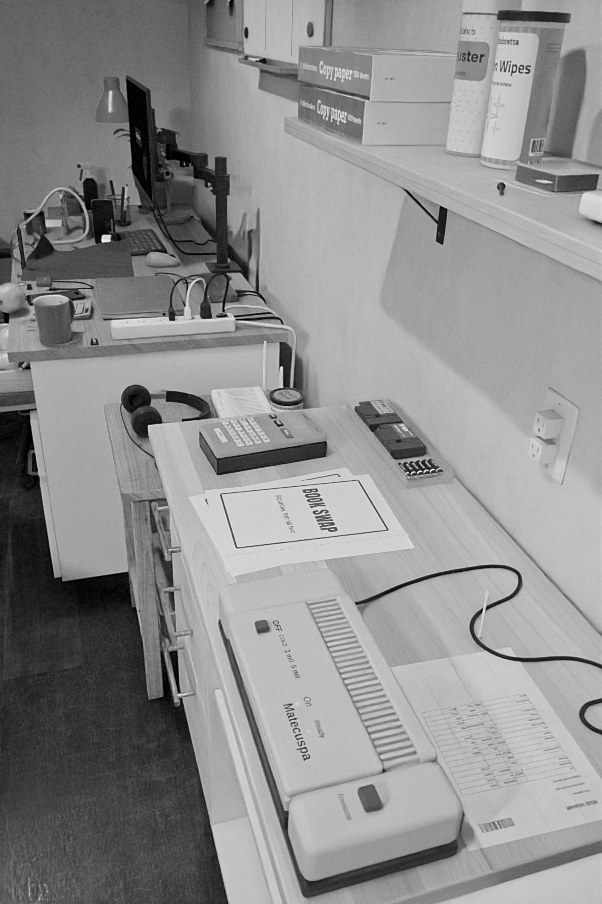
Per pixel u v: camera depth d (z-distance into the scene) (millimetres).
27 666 1919
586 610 1025
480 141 903
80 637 2016
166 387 1932
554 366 1029
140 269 2376
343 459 1350
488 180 776
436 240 1298
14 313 1986
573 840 729
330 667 809
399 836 659
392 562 1096
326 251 1843
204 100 2987
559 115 959
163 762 1689
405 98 948
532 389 1085
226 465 1281
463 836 728
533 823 743
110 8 3020
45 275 2275
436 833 674
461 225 1221
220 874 1473
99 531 2075
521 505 1148
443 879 691
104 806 1589
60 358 1802
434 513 1211
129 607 2126
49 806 1584
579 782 786
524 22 771
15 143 3145
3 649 1967
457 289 1257
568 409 1003
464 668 919
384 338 1569
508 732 838
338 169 1705
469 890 702
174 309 2009
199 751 1515
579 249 567
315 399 2064
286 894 673
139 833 1540
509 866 705
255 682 786
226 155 2736
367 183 1560
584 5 893
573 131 938
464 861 706
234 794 1432
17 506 2535
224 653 925
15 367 1968
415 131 976
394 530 1164
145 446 1690
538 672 919
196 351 1910
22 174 3208
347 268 1723
